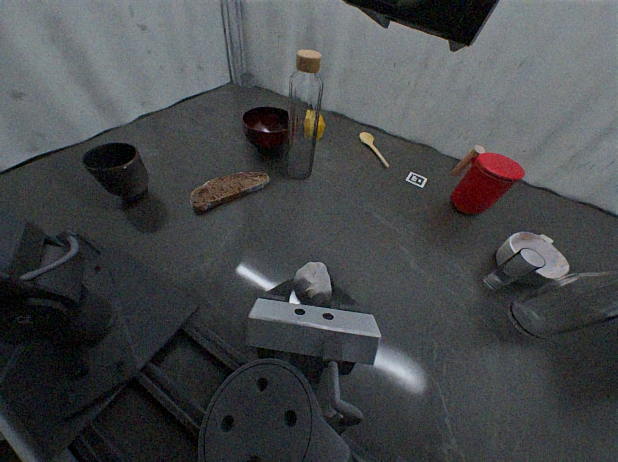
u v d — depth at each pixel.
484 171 0.462
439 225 0.513
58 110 0.526
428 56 0.585
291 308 0.170
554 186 0.626
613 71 0.454
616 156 0.522
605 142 0.527
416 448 0.279
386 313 0.379
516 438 0.293
